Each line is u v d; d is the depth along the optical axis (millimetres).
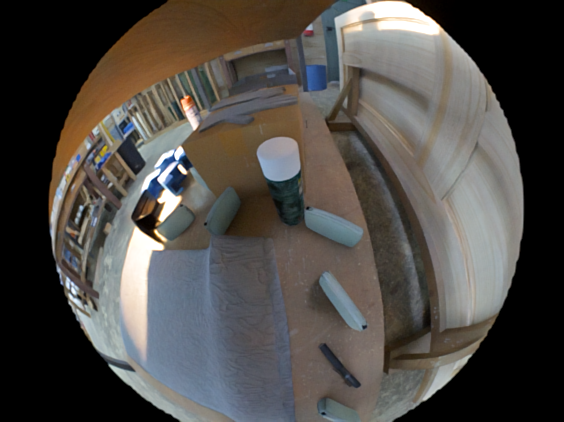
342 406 82
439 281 263
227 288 214
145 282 277
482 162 118
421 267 400
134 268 300
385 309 360
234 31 228
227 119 271
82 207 1501
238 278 226
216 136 257
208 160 307
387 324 328
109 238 755
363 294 239
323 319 227
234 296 212
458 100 121
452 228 251
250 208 393
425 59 149
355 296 240
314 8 116
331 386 135
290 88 379
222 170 333
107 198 777
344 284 258
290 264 298
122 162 954
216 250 237
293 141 213
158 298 255
